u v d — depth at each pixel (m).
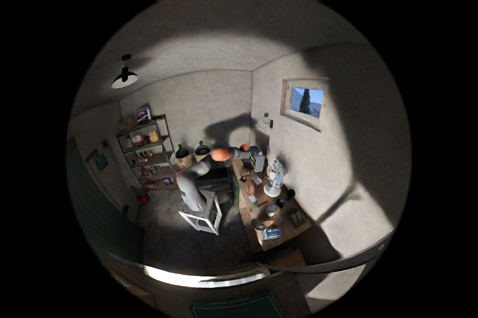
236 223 1.513
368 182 0.218
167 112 1.477
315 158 0.686
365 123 0.220
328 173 0.559
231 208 1.777
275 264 0.557
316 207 0.658
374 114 0.138
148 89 1.085
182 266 0.714
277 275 0.159
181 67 0.900
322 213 0.577
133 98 1.017
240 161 1.600
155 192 1.883
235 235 1.320
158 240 0.969
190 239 1.170
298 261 0.520
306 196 0.799
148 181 1.942
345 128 0.377
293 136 0.929
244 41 0.478
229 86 1.550
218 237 1.274
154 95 1.205
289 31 0.236
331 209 0.492
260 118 1.596
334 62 0.243
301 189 0.875
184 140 1.878
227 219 1.576
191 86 1.372
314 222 0.648
